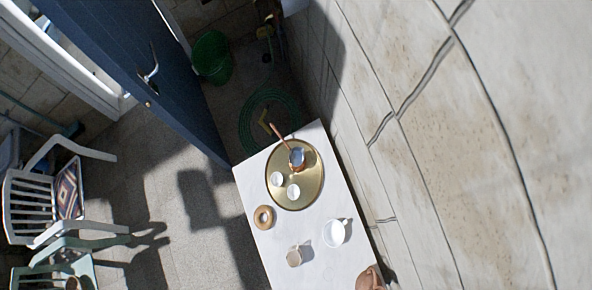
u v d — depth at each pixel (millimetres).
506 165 271
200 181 1667
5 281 1144
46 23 1095
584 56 125
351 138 987
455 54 311
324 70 1018
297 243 1044
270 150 1231
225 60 1634
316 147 1228
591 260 142
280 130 1740
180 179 1673
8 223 808
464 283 454
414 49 406
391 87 539
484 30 244
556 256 199
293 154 1216
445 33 316
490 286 359
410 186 606
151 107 751
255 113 1776
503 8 204
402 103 516
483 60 263
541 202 218
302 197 1169
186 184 1664
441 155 430
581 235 157
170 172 1688
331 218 1144
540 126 200
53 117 1308
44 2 292
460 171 384
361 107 766
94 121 1650
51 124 1333
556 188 190
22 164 1122
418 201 585
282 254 1110
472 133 328
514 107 233
